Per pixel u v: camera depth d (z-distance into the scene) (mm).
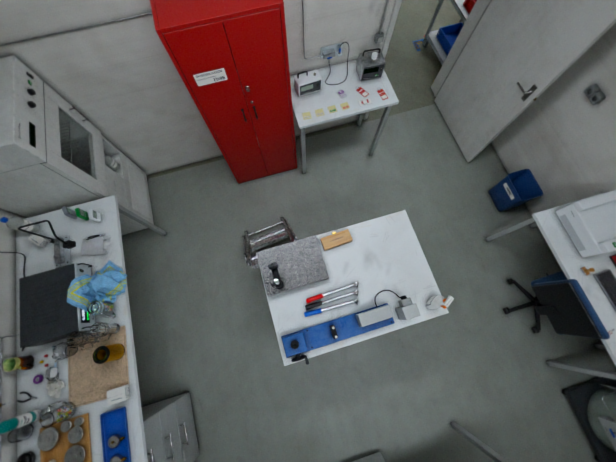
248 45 1694
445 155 3294
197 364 2670
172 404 2206
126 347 1872
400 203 3126
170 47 1572
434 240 3005
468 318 2780
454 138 3359
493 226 3047
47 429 1702
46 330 1763
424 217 3079
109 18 1720
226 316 2792
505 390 2600
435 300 1835
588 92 2225
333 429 2516
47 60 1836
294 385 2617
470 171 3235
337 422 2531
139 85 2184
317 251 1978
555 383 2615
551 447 2473
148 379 2635
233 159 2723
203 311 2806
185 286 2876
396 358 2679
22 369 1755
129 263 2945
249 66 1828
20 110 1664
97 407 1775
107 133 2522
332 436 2501
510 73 2424
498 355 2684
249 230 3043
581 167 2454
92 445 1717
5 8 1538
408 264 2025
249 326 2765
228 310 2808
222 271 2918
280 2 1522
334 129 3399
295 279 1923
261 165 2966
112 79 2078
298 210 3106
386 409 2559
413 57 3708
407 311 1780
